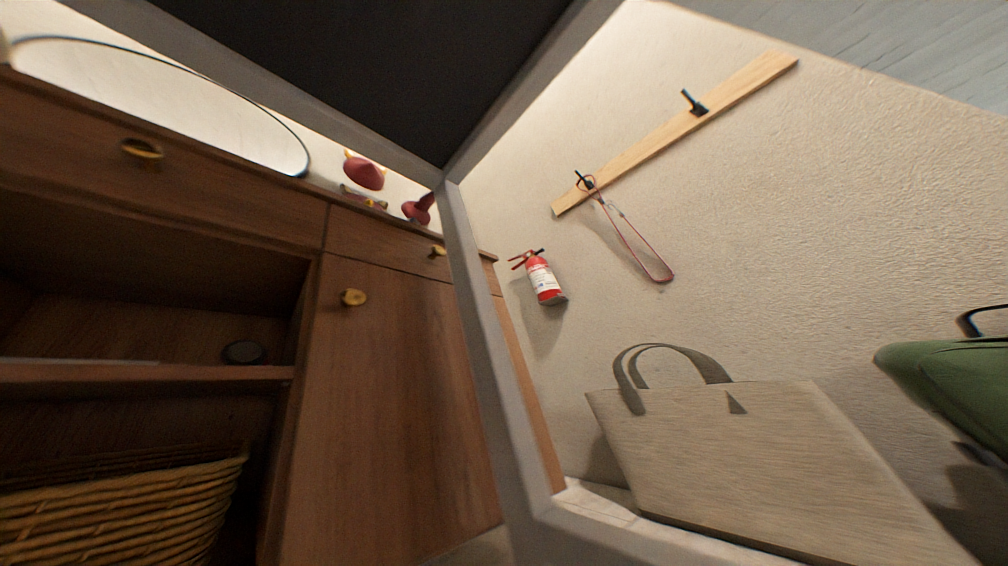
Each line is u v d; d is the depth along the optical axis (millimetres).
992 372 271
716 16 1337
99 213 252
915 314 389
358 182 1036
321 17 265
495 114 345
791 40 1451
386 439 267
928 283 386
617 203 792
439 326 399
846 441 340
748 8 1315
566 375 822
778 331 492
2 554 152
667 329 632
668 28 764
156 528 188
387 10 263
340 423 251
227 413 447
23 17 627
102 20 241
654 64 778
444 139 398
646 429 514
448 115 365
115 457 323
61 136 244
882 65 1598
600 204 794
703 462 438
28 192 225
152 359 429
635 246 727
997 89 1782
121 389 254
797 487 362
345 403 263
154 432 389
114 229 275
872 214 434
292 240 329
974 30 1458
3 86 239
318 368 266
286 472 225
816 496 350
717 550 388
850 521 329
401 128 378
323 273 330
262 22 266
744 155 577
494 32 284
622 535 164
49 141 237
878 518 316
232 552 240
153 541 183
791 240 500
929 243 390
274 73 307
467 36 286
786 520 365
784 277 498
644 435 514
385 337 332
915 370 308
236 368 233
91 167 245
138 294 424
